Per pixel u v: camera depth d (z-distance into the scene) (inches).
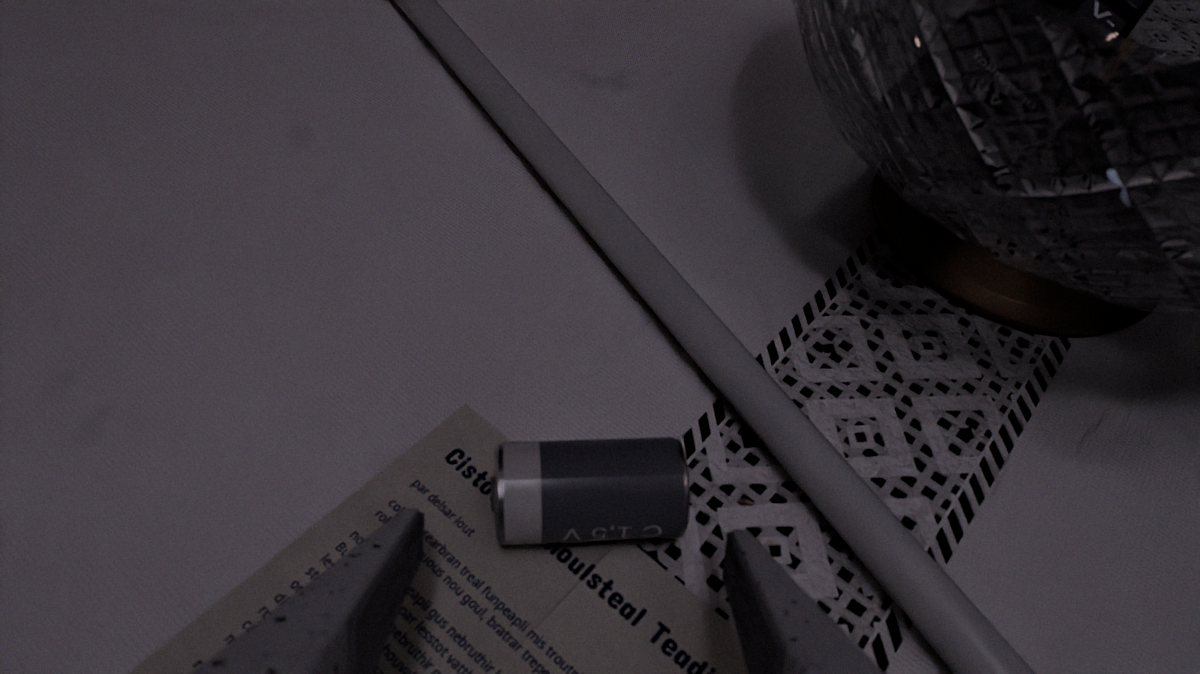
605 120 13.05
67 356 9.24
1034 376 10.30
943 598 7.51
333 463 8.65
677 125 13.13
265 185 11.38
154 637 7.35
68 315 9.62
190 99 12.50
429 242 10.93
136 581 7.67
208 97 12.57
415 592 7.81
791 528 8.66
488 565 8.05
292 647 4.41
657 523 7.72
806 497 8.92
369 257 10.65
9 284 9.85
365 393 9.27
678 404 9.54
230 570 7.81
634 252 10.21
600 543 8.30
